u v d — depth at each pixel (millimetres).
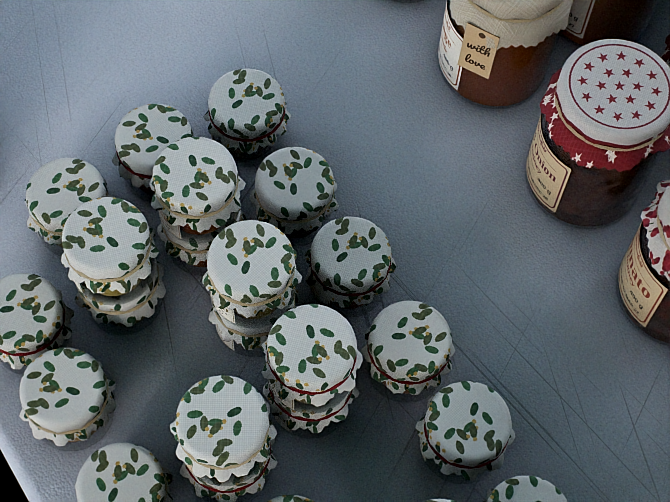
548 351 782
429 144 846
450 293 797
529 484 697
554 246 814
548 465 749
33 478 736
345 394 717
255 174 831
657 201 730
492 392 720
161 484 691
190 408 662
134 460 696
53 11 885
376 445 751
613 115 732
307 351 678
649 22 896
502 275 804
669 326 764
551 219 823
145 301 751
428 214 822
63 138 839
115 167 830
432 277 802
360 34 884
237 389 667
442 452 706
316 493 737
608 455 753
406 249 810
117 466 694
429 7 896
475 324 788
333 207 790
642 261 740
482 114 857
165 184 721
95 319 752
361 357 701
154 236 809
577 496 741
